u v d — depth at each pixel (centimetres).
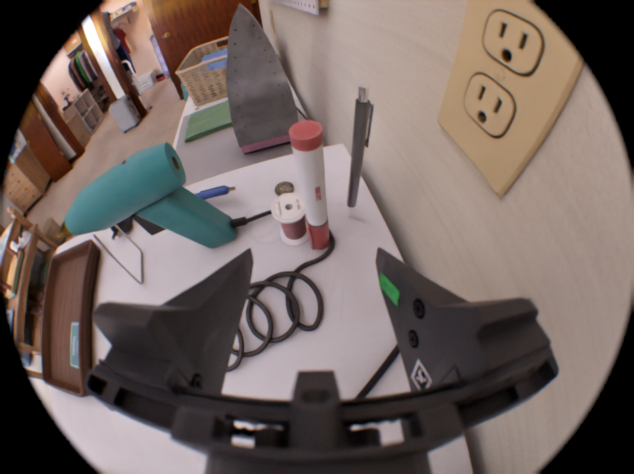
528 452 6.8
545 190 7.2
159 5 106.9
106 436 12.2
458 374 5.5
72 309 19.2
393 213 26.3
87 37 91.3
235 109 32.5
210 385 7.5
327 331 19.2
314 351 18.5
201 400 5.3
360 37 18.2
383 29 14.2
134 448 12.4
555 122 5.4
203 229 20.1
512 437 9.1
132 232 25.3
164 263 23.0
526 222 8.9
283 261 22.5
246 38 22.9
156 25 132.9
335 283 21.3
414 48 12.2
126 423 13.8
